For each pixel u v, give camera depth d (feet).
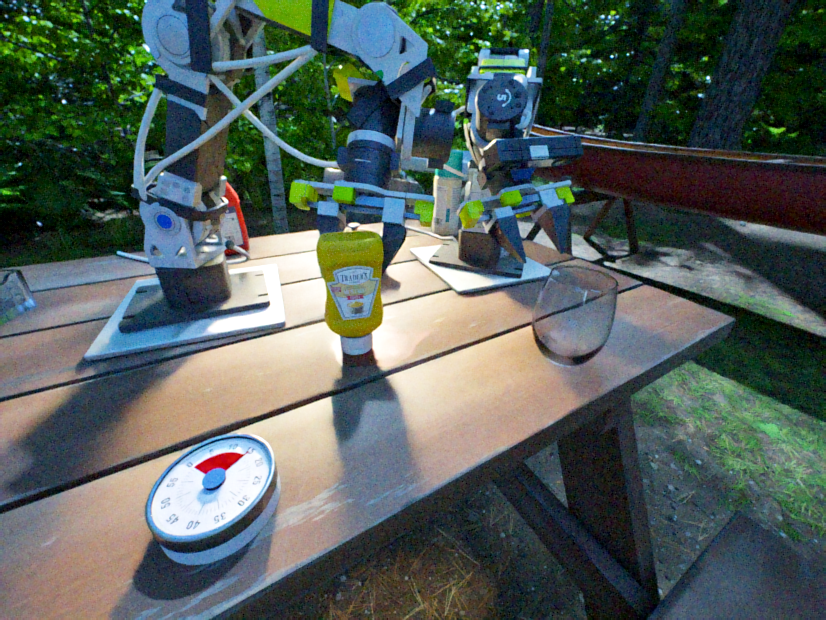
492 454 0.970
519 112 1.219
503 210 1.368
